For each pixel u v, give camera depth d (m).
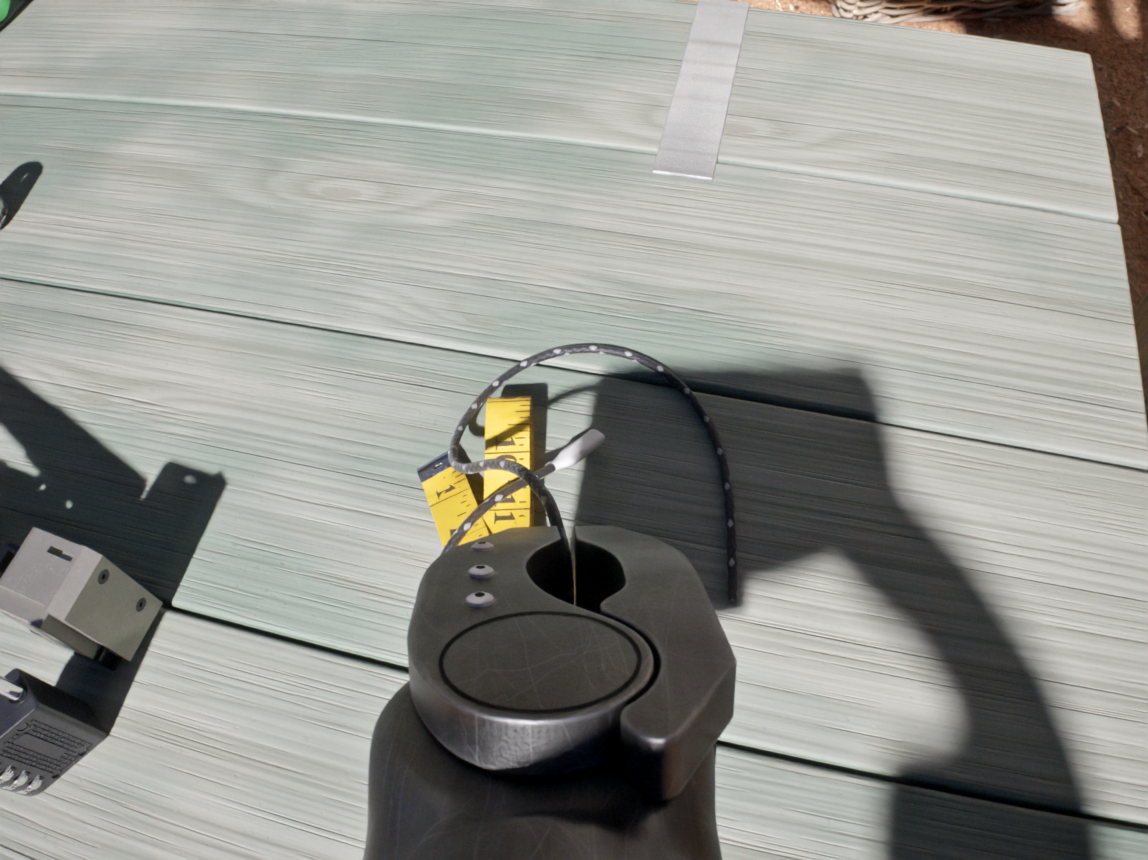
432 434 0.396
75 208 0.494
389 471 0.388
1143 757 0.304
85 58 0.576
